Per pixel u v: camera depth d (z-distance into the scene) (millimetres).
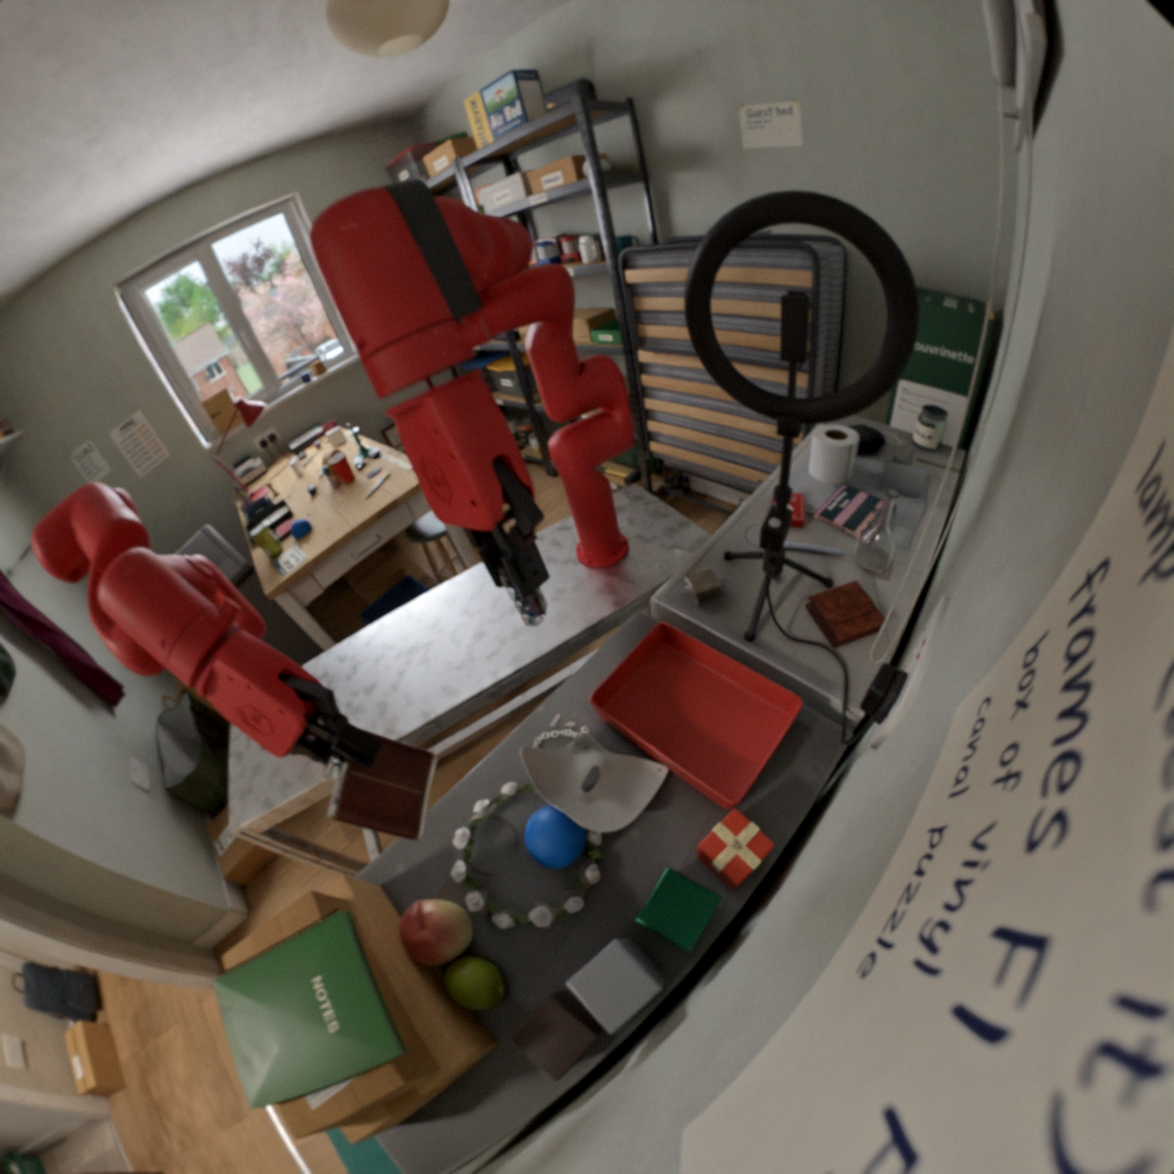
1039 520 138
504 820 536
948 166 598
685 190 1198
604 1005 278
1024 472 194
